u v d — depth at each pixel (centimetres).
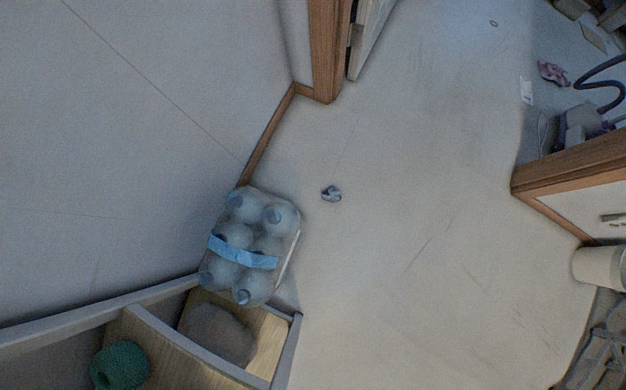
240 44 42.0
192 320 64.4
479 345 71.5
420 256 76.5
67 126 18.1
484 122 83.2
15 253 15.1
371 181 80.0
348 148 81.6
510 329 71.9
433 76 85.9
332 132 82.5
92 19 15.0
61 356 22.9
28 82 12.0
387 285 75.3
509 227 77.4
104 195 27.2
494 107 84.2
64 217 21.3
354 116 83.3
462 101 84.4
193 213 55.0
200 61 34.5
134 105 26.4
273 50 55.4
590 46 93.0
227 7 32.6
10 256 14.5
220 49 37.5
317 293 75.2
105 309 29.0
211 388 30.8
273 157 81.4
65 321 21.1
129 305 34.3
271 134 81.2
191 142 43.2
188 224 54.6
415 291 74.9
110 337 31.7
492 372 69.5
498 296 73.9
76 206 22.8
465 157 81.1
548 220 77.5
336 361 71.8
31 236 17.0
